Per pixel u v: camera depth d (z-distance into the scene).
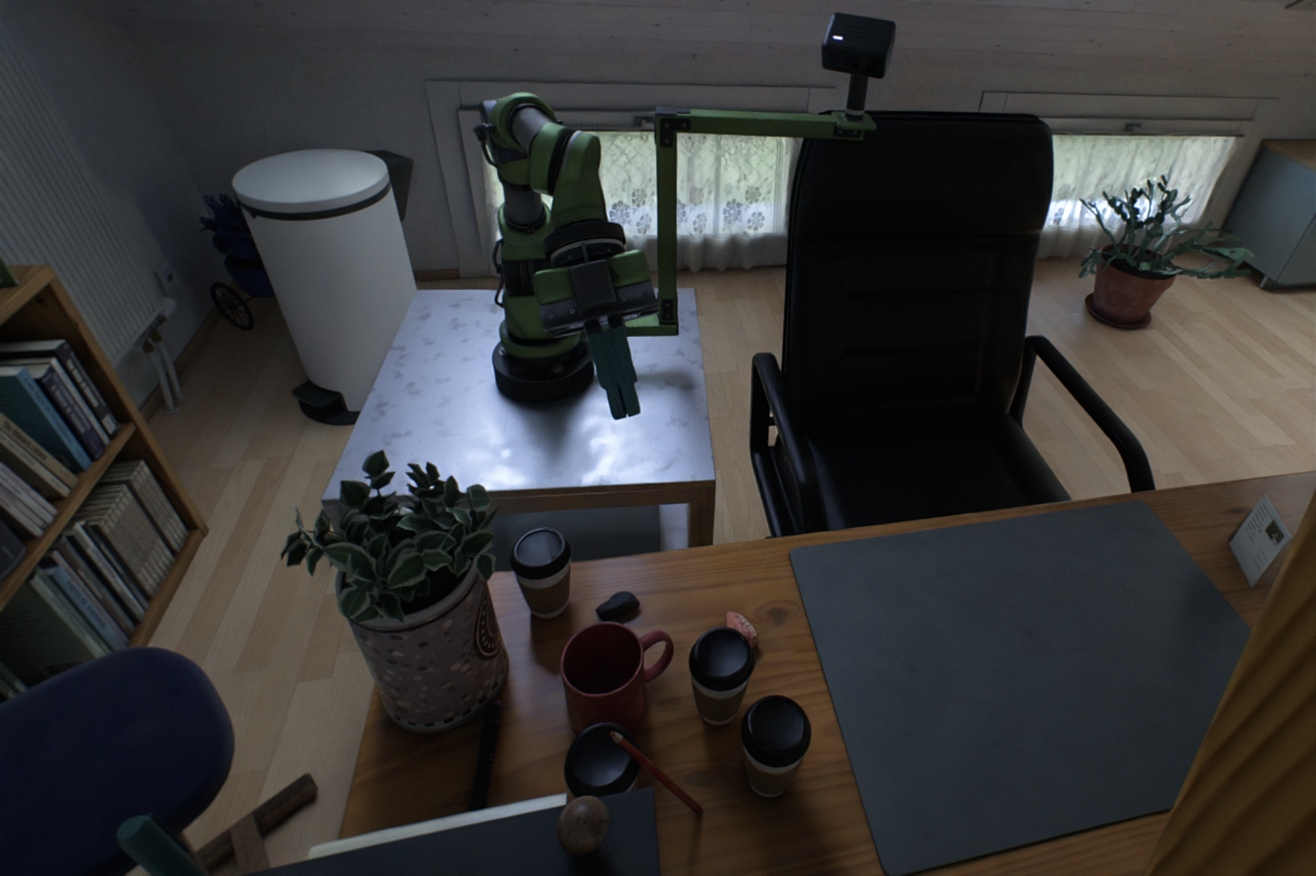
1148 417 2.486
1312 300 3.276
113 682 0.958
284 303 1.946
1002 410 1.474
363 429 1.141
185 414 2.100
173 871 0.336
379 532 0.665
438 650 0.674
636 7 2.122
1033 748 0.785
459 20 2.134
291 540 0.607
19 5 1.748
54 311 1.377
